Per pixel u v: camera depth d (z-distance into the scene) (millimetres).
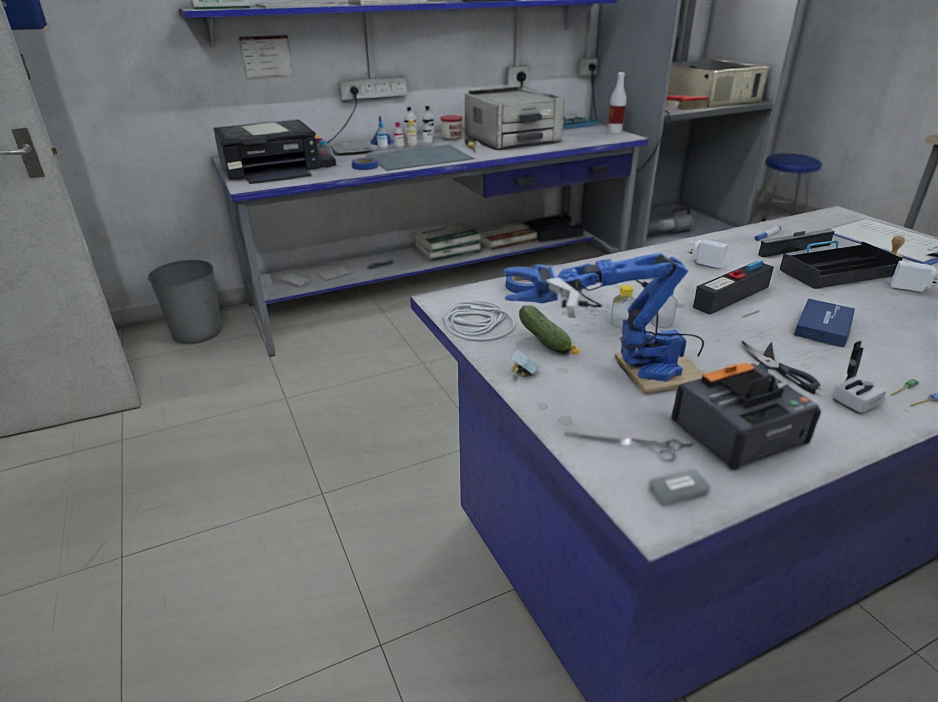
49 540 1899
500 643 1590
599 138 3098
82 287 2181
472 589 1731
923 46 3400
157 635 1621
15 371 2225
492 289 1626
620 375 1272
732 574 1217
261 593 1727
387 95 3045
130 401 2448
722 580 1210
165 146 2768
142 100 2650
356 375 2664
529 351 1357
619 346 1371
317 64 2877
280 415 2427
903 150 3615
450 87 3196
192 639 1610
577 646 1374
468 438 1713
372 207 3319
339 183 2522
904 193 3665
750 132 3571
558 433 1114
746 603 1314
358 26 2876
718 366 1297
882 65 3612
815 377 1259
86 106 2576
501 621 1644
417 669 1533
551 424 1136
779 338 1394
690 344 1375
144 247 2926
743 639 1404
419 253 3408
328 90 2950
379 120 3010
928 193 3547
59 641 1608
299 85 2886
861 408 1145
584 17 3330
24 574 1791
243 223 2472
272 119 2905
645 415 1157
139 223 2869
